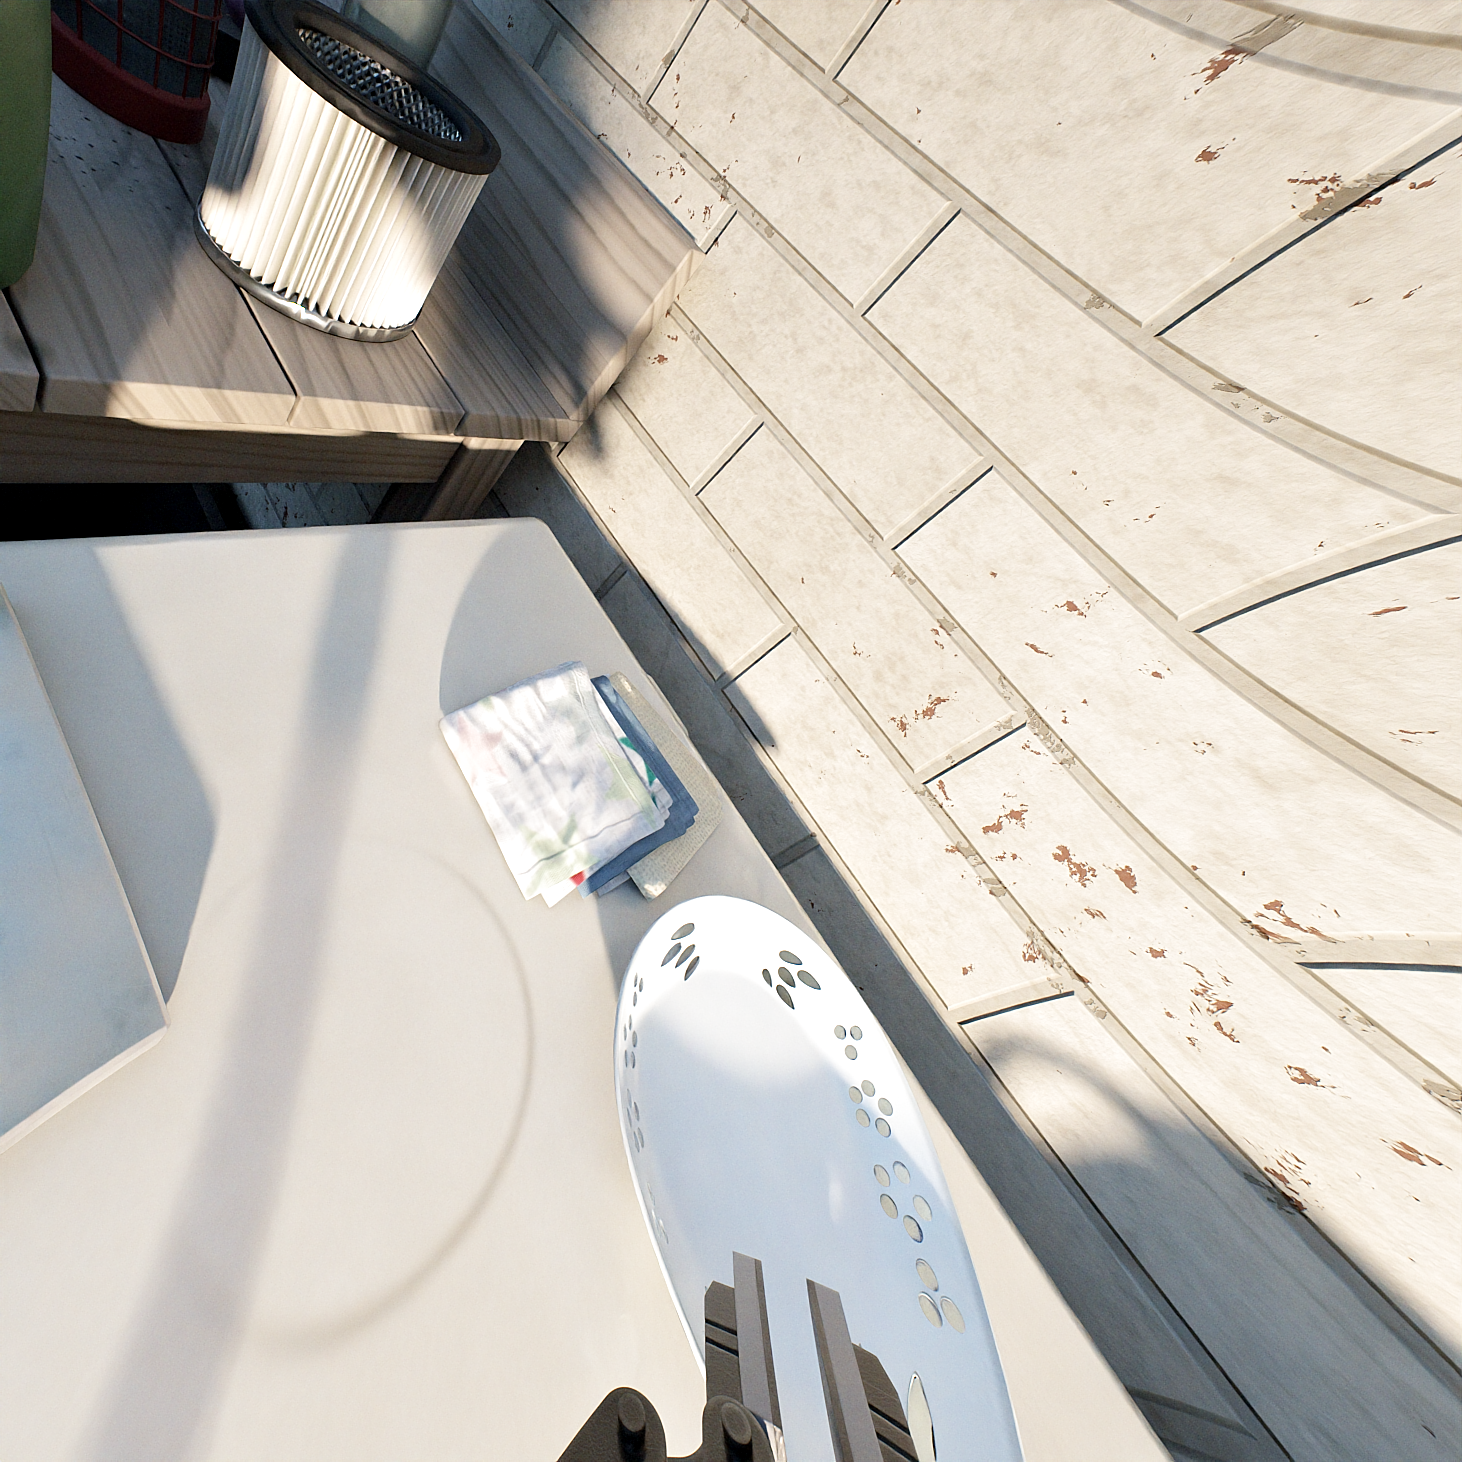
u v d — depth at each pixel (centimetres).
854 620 45.9
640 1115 27.1
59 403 33.0
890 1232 29.9
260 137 39.0
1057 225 37.6
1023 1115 42.7
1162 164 35.4
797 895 50.2
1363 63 33.1
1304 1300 38.3
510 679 39.1
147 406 35.4
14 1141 19.9
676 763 40.5
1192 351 34.9
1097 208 36.7
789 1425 25.0
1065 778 39.3
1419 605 32.5
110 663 28.4
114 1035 20.8
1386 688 33.0
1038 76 38.0
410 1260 22.6
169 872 25.1
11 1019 20.2
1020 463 39.4
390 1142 23.7
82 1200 20.4
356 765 31.2
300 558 36.7
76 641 28.3
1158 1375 41.9
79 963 21.3
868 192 43.3
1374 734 33.3
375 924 27.6
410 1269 22.5
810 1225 28.5
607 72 54.6
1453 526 32.0
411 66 46.4
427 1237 23.0
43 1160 20.4
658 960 31.0
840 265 44.7
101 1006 21.1
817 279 45.7
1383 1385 37.9
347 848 28.8
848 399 45.0
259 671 31.6
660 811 36.4
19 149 29.7
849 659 46.4
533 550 47.4
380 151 39.8
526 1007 28.6
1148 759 37.1
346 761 31.1
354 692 33.4
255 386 38.5
